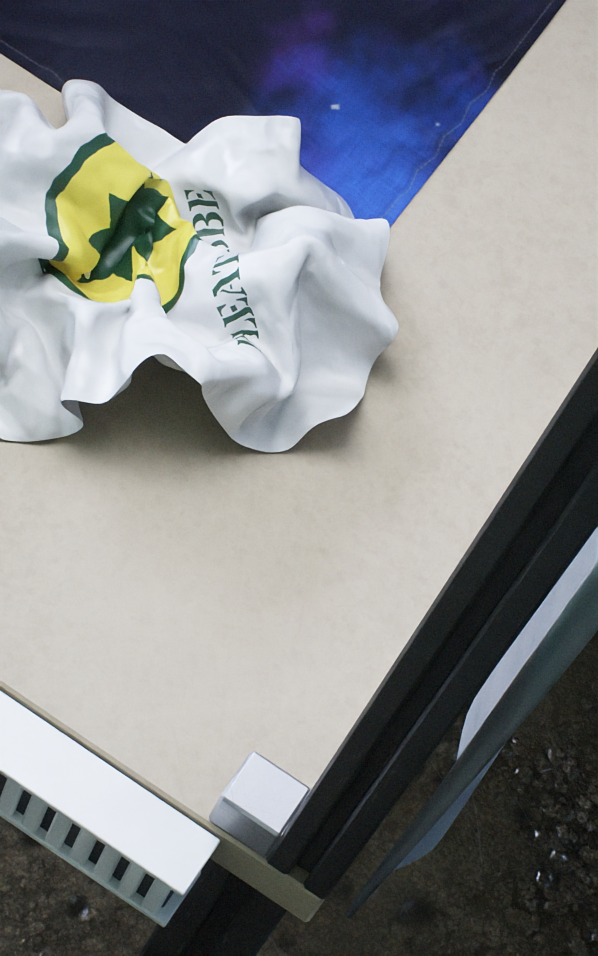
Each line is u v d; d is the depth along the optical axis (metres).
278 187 1.268
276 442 1.251
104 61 1.329
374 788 1.057
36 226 1.229
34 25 1.330
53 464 1.222
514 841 2.060
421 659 0.968
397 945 2.000
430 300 1.310
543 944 2.027
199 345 1.190
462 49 1.384
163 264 1.257
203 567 1.216
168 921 1.182
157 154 1.308
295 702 1.196
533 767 2.093
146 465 1.233
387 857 1.120
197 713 1.183
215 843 1.160
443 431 1.277
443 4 1.395
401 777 1.039
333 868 1.126
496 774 2.083
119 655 1.187
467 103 1.369
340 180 1.329
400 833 2.042
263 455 1.249
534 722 2.111
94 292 1.247
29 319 1.233
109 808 1.156
